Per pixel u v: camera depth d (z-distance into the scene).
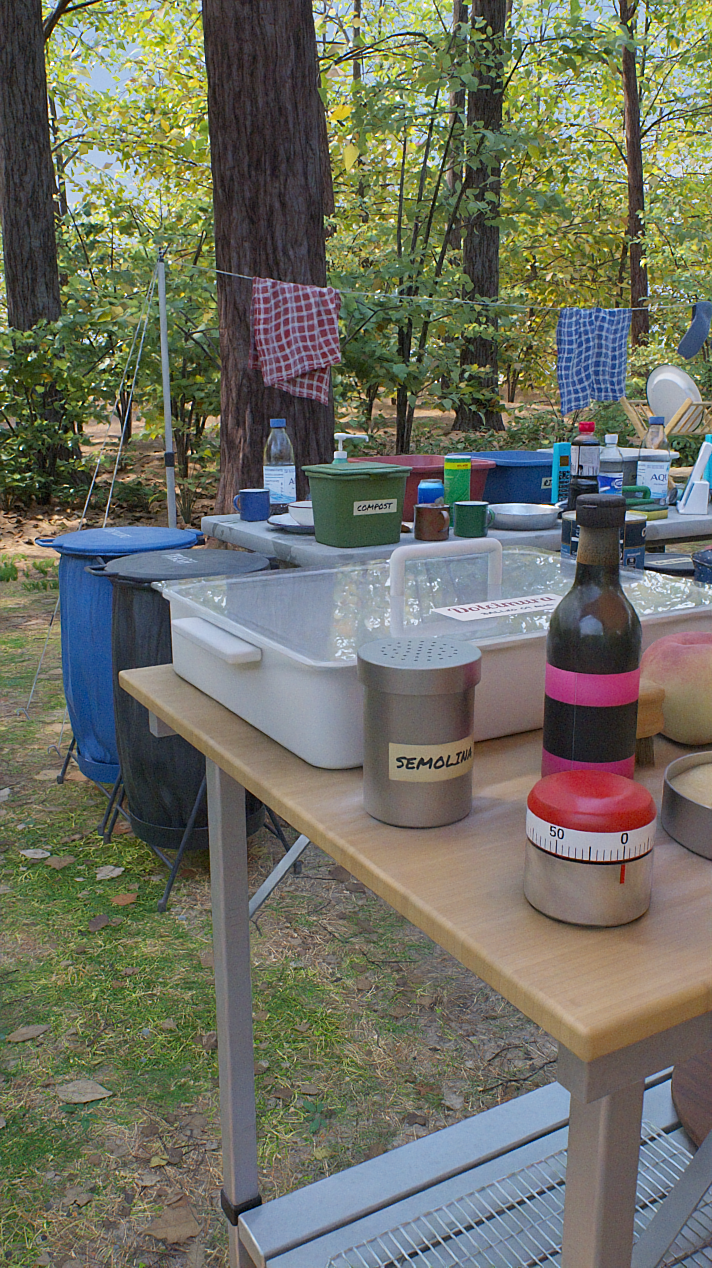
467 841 0.591
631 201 28.215
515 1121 1.155
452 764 0.601
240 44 5.169
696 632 0.749
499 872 0.553
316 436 5.781
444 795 0.604
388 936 2.142
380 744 0.603
